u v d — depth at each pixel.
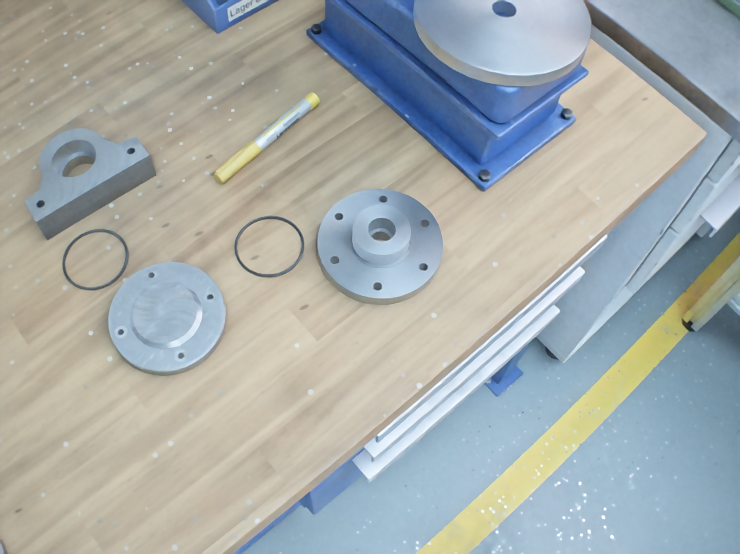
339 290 0.696
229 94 0.799
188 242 0.713
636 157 0.785
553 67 0.636
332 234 0.707
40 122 0.774
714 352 1.621
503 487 1.467
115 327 0.656
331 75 0.817
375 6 0.714
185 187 0.742
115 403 0.637
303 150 0.768
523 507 1.450
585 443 1.515
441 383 0.756
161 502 0.600
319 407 0.645
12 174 0.742
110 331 0.654
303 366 0.661
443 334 0.681
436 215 0.738
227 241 0.715
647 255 1.140
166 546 0.583
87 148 0.734
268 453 0.624
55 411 0.630
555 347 1.482
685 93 0.837
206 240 0.715
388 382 0.658
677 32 0.854
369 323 0.683
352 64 0.812
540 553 1.409
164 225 0.721
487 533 1.424
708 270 1.718
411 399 0.662
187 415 0.636
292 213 0.732
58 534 0.581
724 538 1.427
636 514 1.448
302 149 0.768
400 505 1.444
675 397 1.568
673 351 1.618
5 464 0.605
